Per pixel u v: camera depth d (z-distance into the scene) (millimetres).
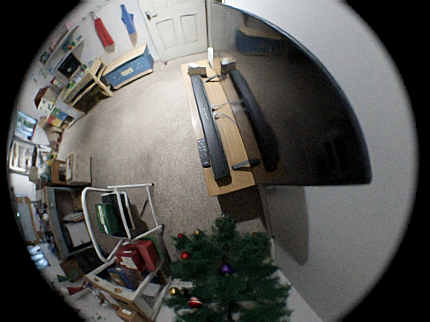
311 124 170
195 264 430
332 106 108
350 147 92
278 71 199
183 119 1251
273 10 164
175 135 1217
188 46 1310
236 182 670
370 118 92
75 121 1371
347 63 88
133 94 1366
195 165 1156
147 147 1200
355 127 76
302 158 221
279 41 139
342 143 107
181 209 1079
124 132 1247
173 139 1210
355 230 138
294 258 517
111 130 1264
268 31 143
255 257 407
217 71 698
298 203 519
